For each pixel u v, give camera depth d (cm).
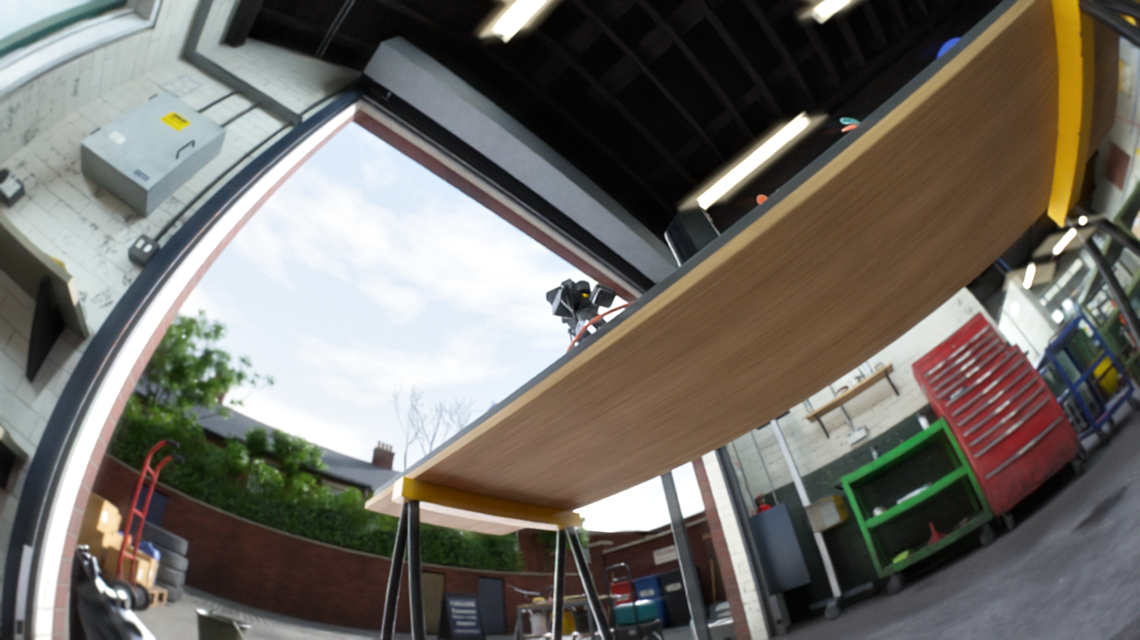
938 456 187.0
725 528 239.6
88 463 38.4
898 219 32.0
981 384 152.8
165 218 80.4
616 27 324.6
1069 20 10.7
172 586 158.1
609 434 54.6
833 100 310.3
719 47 339.1
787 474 270.5
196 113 93.1
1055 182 28.1
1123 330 73.6
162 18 71.6
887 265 36.7
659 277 355.0
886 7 251.3
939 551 153.7
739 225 35.3
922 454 197.1
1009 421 129.7
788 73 307.8
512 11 226.8
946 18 229.7
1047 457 100.9
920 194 29.8
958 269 39.5
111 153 57.6
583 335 90.5
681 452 63.9
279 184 149.3
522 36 286.0
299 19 164.6
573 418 49.9
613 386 45.5
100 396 44.9
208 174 101.5
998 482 120.8
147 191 68.5
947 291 42.7
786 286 36.9
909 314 44.9
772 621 181.3
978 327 175.3
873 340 47.9
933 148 26.0
